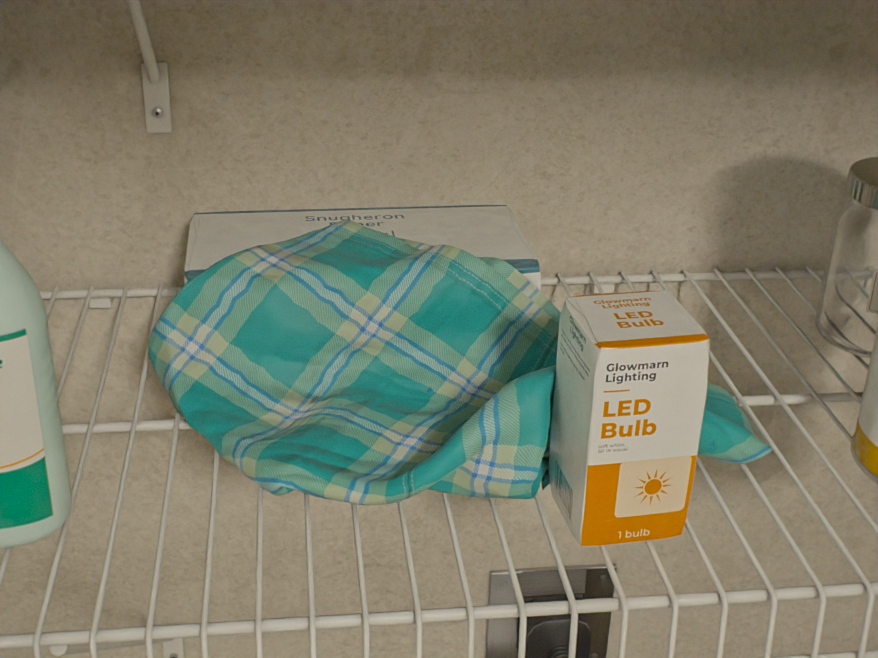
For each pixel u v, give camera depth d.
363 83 0.852
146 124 0.843
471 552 1.055
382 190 0.891
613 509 0.612
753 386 1.011
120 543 1.005
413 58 0.848
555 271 0.939
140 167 0.860
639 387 0.580
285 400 0.728
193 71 0.834
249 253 0.742
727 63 0.879
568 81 0.870
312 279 0.729
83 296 0.888
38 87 0.826
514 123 0.880
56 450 0.602
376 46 0.841
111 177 0.861
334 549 1.035
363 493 0.635
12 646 0.555
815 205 0.941
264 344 0.732
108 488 0.979
